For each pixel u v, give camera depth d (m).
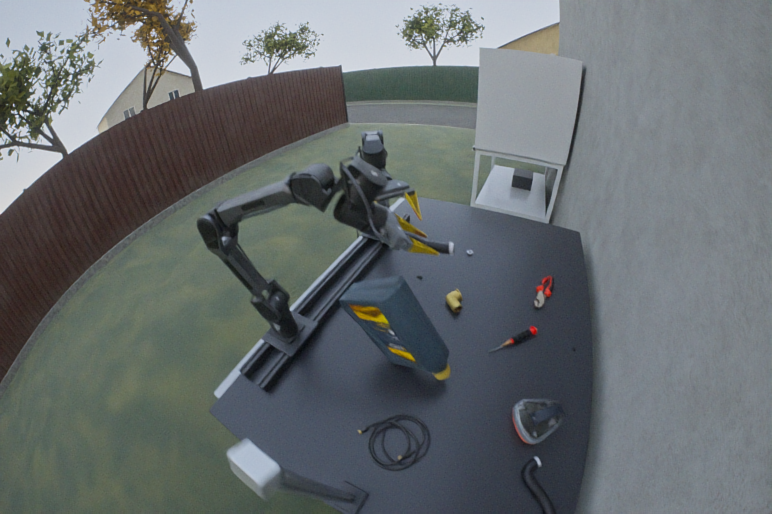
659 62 0.395
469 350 0.749
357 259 1.104
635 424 0.400
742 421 0.105
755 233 0.152
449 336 0.792
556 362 0.684
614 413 0.512
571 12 1.738
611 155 0.958
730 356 0.183
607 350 0.691
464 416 0.603
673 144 0.426
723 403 0.164
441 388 0.667
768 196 0.109
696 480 0.140
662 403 0.336
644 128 0.601
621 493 0.314
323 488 0.296
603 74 1.019
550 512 0.376
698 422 0.207
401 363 0.687
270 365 0.740
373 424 0.596
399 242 0.499
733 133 0.171
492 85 1.892
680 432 0.243
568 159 2.097
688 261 0.366
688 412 0.245
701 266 0.316
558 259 1.032
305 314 0.891
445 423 0.594
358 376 0.709
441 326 0.823
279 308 0.688
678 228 0.418
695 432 0.203
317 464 0.528
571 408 0.574
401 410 0.629
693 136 0.322
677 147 0.407
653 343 0.447
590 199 1.258
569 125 1.792
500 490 0.455
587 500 0.418
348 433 0.588
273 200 0.461
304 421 0.611
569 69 1.497
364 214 0.474
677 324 0.370
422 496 0.466
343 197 0.470
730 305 0.210
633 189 0.708
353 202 0.448
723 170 0.230
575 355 0.691
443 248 0.582
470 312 0.857
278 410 0.632
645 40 0.434
